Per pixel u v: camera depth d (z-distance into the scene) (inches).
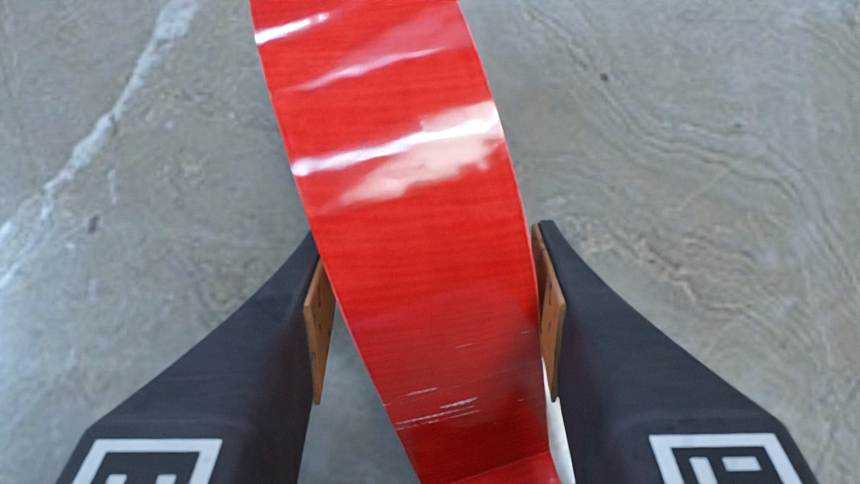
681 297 7.51
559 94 7.98
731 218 7.68
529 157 7.84
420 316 4.91
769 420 3.39
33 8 8.27
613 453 3.41
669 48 8.08
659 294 7.52
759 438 3.26
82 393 7.38
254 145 7.90
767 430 3.32
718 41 8.09
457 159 4.49
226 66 8.09
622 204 7.72
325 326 5.16
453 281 4.79
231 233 7.70
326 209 4.46
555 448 7.22
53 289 7.60
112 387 7.39
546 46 8.10
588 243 7.64
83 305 7.56
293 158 4.42
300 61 4.55
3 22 8.24
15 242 7.71
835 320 7.45
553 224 5.68
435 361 5.37
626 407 3.51
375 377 5.32
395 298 4.76
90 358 7.45
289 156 4.42
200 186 7.81
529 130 7.90
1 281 7.62
